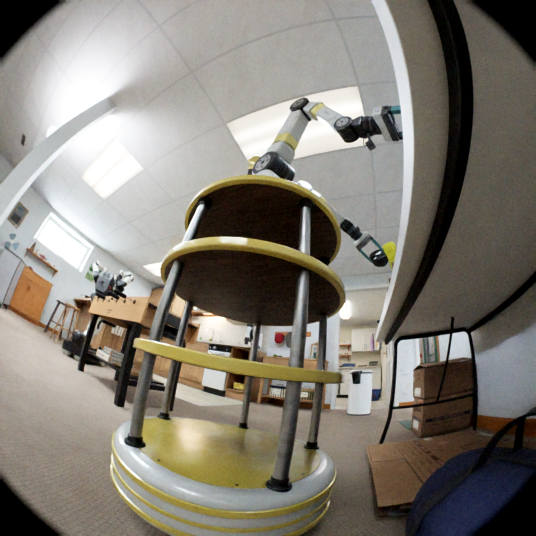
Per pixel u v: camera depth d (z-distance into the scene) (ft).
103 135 5.205
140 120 4.931
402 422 4.121
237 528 0.441
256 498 0.607
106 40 1.945
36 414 0.867
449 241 1.124
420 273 1.419
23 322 5.130
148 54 2.917
